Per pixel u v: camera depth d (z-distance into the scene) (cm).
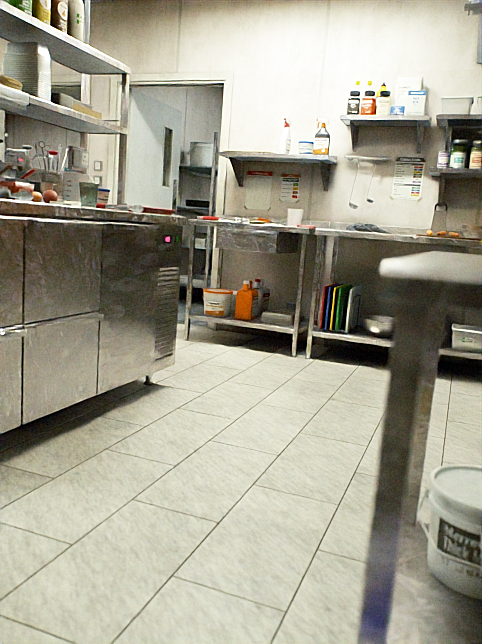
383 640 67.1
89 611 130.9
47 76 251.1
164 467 210.0
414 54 412.6
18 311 196.4
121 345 260.2
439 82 409.2
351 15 424.2
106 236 238.3
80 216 219.8
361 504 193.2
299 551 162.0
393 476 64.1
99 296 239.3
